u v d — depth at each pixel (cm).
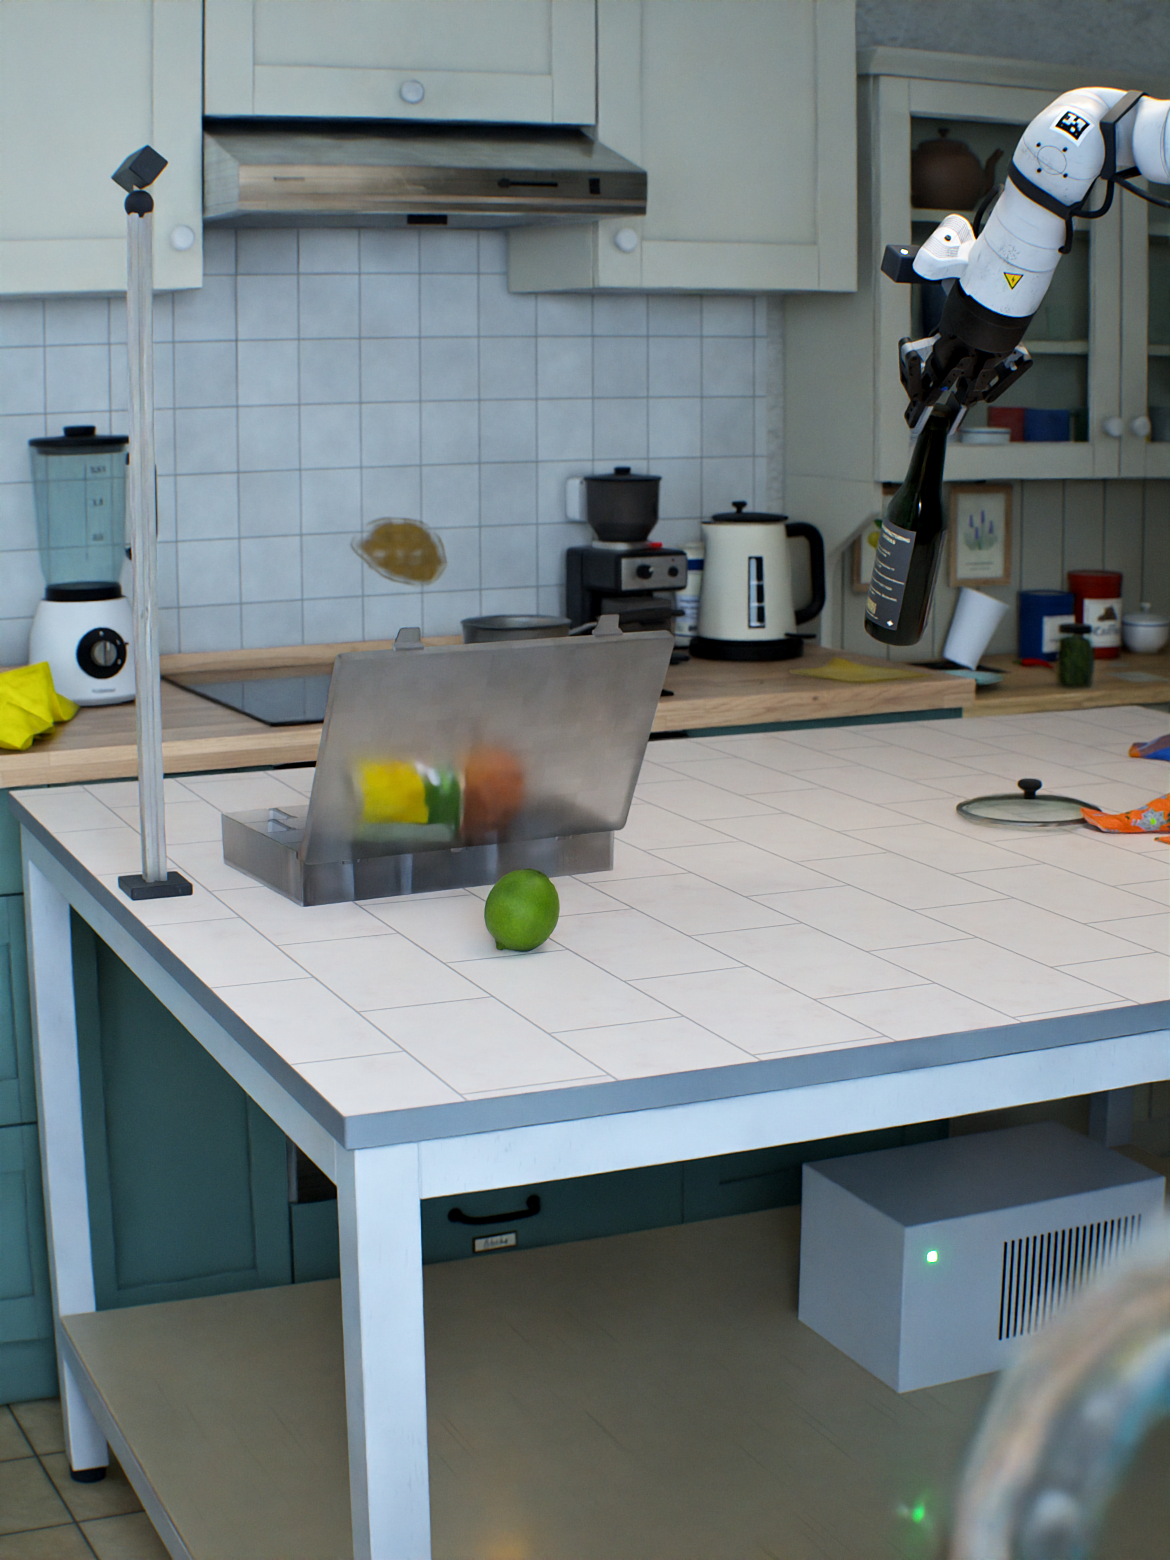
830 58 354.9
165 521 354.6
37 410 342.8
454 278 368.4
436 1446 250.6
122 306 345.7
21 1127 298.9
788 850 242.9
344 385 363.5
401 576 373.0
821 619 394.3
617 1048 175.0
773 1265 301.9
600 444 384.5
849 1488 240.1
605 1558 226.0
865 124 367.6
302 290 357.8
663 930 210.1
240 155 304.9
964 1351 265.5
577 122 338.4
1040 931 208.7
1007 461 385.2
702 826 255.0
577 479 379.3
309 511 364.5
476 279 370.0
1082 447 391.5
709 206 351.0
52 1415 308.4
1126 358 392.7
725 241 353.2
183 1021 205.6
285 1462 246.2
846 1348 273.5
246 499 359.7
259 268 354.1
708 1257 304.9
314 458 363.4
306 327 359.1
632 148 343.0
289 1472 243.9
